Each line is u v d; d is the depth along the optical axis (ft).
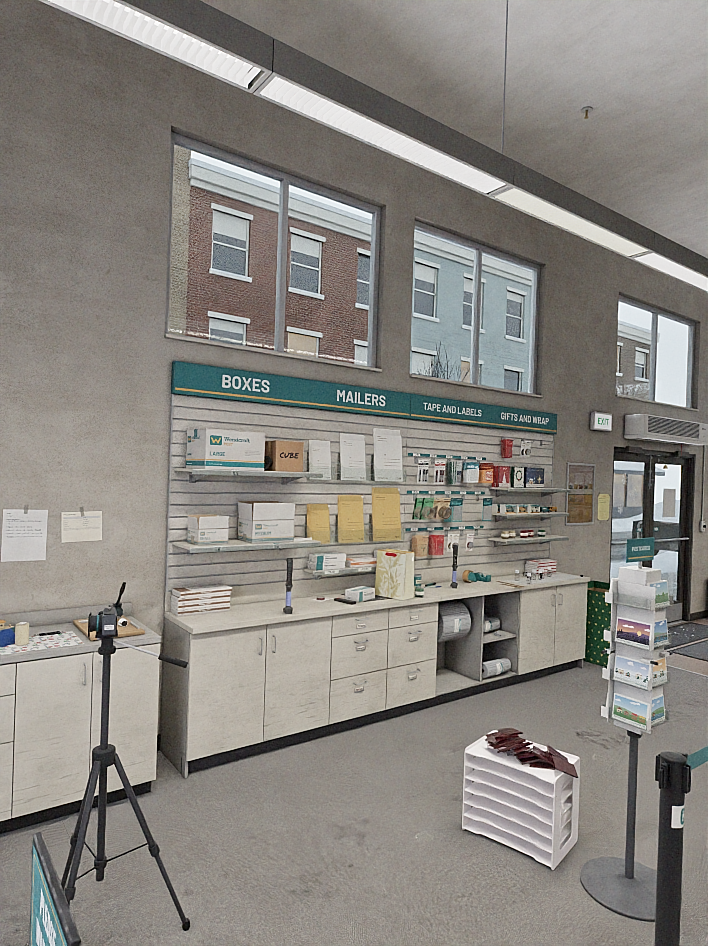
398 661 14.297
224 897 8.229
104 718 7.222
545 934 7.751
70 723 9.785
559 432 20.150
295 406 14.030
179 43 6.477
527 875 8.895
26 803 9.436
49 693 9.593
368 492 15.418
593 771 12.156
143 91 11.971
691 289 25.226
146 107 12.012
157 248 12.203
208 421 12.894
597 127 15.864
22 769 9.393
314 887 8.487
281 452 13.037
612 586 8.638
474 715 14.820
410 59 13.508
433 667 14.973
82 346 11.419
